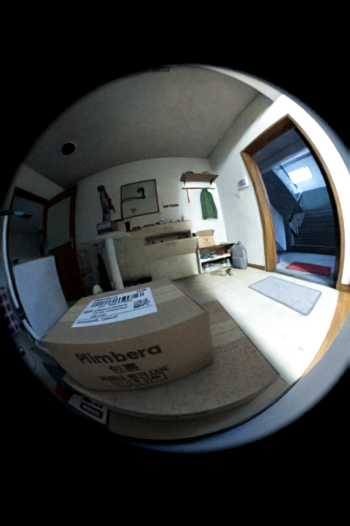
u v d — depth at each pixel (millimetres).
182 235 2057
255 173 1138
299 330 332
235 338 129
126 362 56
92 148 761
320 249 1261
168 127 947
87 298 129
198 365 88
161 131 1013
